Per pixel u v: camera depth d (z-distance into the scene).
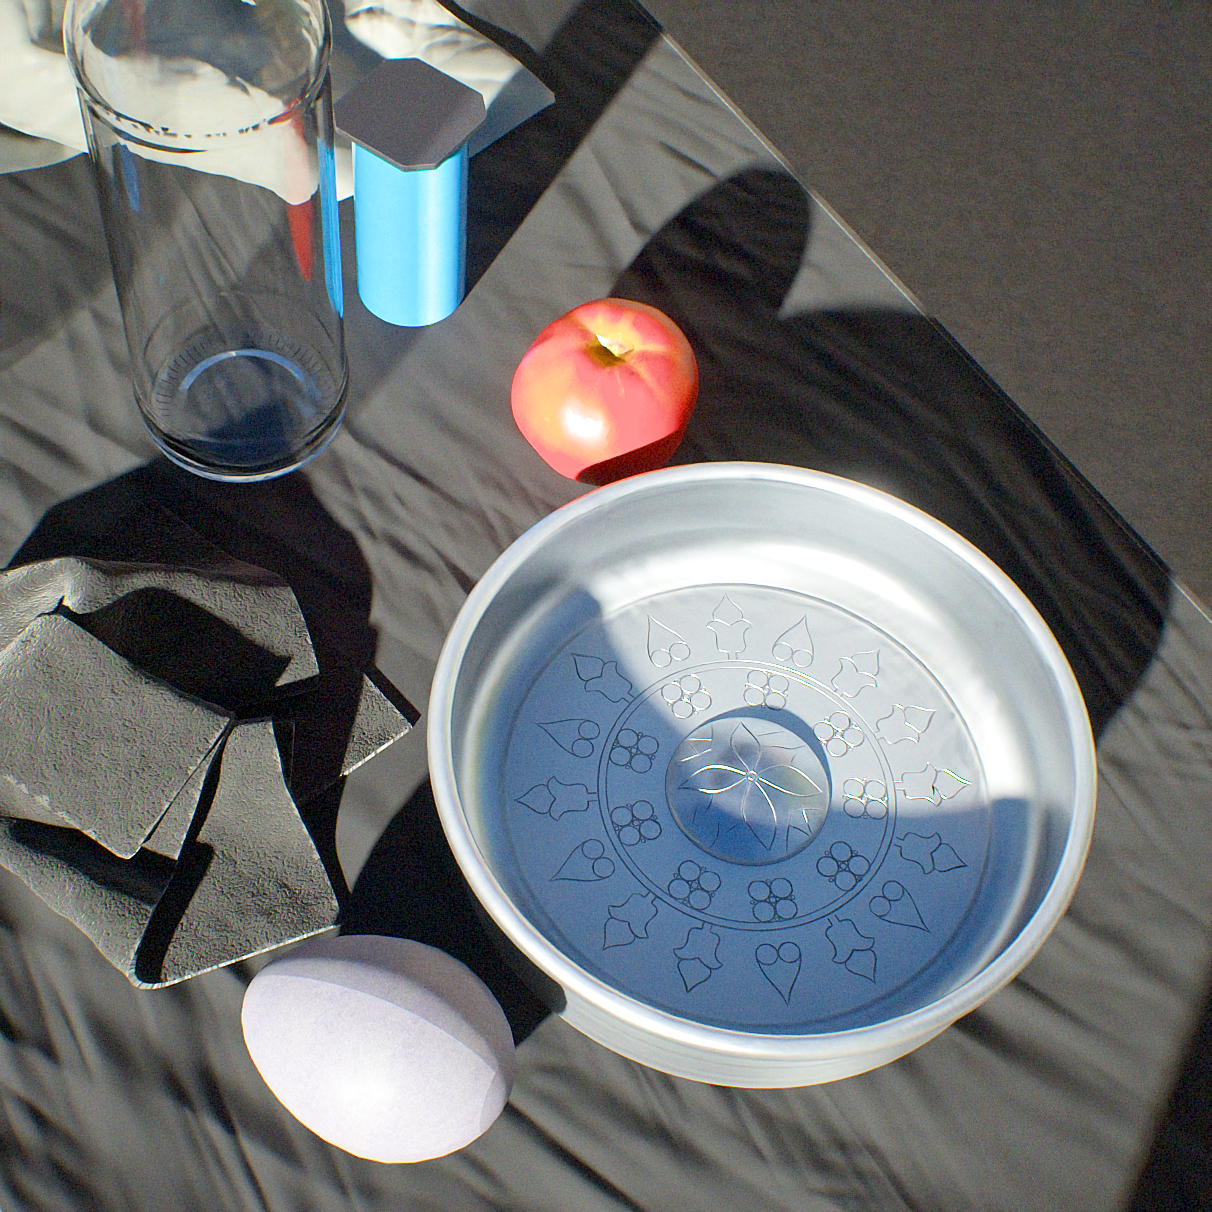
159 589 0.609
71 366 0.690
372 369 0.699
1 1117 0.545
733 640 0.634
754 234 0.748
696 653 0.630
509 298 0.722
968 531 0.679
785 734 0.612
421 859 0.597
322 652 0.631
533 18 0.805
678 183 0.760
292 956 0.530
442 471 0.677
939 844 0.600
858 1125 0.561
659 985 0.568
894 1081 0.569
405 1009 0.508
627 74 0.791
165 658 0.606
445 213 0.667
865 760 0.613
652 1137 0.555
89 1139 0.543
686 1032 0.519
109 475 0.665
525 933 0.531
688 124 0.778
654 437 0.639
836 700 0.625
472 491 0.673
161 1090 0.552
